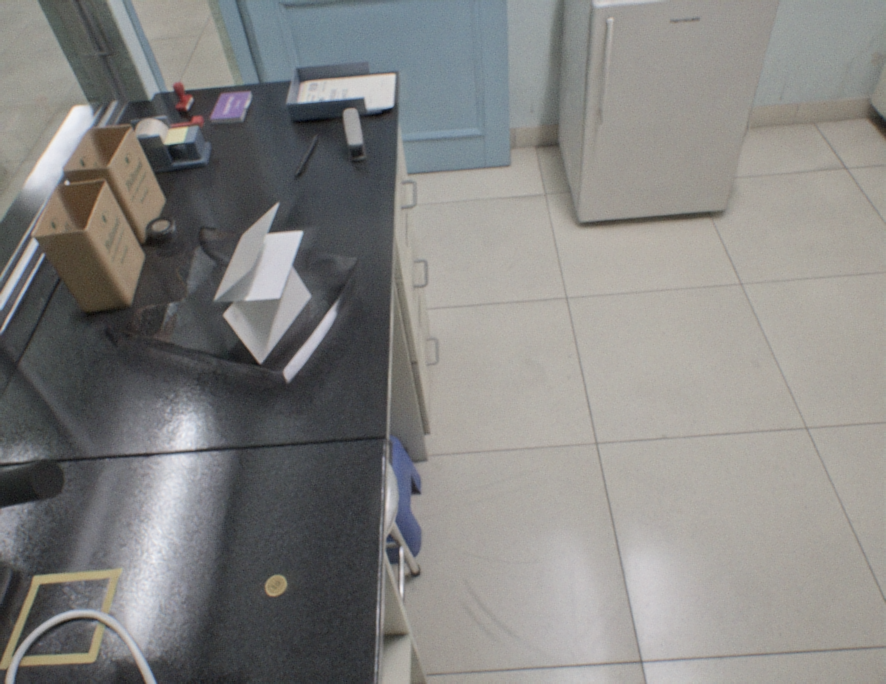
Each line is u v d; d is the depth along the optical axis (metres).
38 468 0.598
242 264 1.018
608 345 2.278
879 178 2.746
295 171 1.397
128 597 0.833
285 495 0.910
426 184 2.953
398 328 1.620
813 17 2.708
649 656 1.632
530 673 1.627
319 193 1.354
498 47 2.604
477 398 2.175
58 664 0.786
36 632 0.805
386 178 1.370
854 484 1.882
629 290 2.439
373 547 0.852
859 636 1.625
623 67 2.197
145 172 1.298
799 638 1.632
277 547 0.861
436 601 1.757
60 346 1.127
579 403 2.132
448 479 1.990
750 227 2.611
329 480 0.920
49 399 1.053
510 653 1.660
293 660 0.769
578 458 2.003
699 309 2.353
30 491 0.591
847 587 1.702
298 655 0.773
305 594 0.819
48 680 0.775
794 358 2.184
